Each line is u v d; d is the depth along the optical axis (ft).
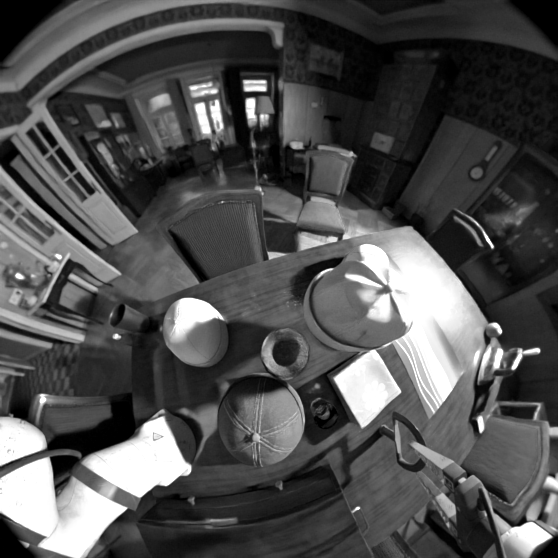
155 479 0.326
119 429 0.831
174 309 0.948
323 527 0.285
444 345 1.109
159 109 6.444
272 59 5.128
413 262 1.727
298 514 0.344
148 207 7.863
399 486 0.502
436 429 0.704
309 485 0.530
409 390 0.934
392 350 1.134
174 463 0.493
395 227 6.421
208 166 7.686
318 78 3.751
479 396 0.747
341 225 3.553
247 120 10.694
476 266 3.334
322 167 3.256
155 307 1.304
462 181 3.227
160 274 4.570
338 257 1.691
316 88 4.213
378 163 5.453
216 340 0.997
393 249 1.835
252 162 11.792
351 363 0.967
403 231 2.119
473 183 2.835
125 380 2.625
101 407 0.783
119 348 3.061
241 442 0.531
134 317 0.984
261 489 0.566
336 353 1.143
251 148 9.603
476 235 1.734
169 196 8.454
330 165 3.171
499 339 3.037
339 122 6.086
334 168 3.209
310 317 0.754
